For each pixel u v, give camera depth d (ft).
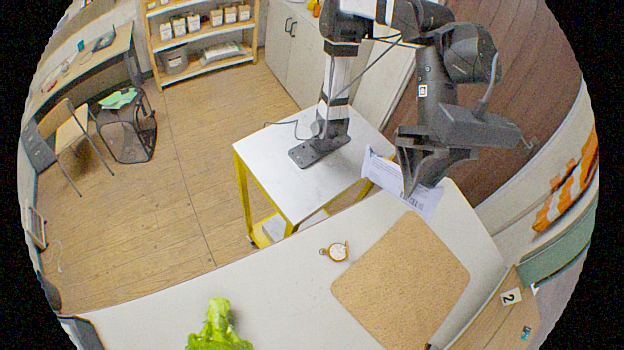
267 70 7.873
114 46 4.186
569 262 1.191
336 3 1.375
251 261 1.829
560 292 4.553
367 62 5.480
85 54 4.021
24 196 2.725
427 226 2.193
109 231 4.296
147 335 1.312
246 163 2.274
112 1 3.944
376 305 1.747
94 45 3.942
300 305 1.699
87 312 1.199
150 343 1.281
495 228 3.816
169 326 1.412
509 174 3.447
